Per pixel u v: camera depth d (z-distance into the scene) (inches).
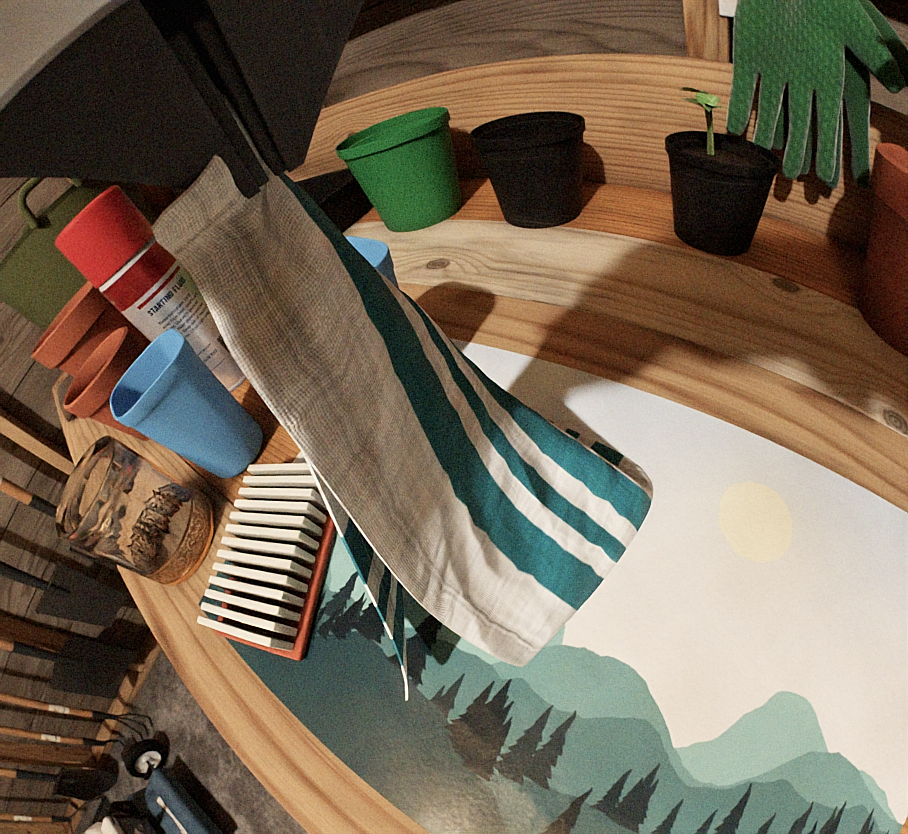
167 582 9.29
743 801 3.98
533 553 5.42
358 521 3.01
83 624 41.68
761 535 5.71
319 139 16.64
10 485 25.72
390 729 6.37
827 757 3.66
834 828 2.99
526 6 8.36
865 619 4.29
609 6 6.93
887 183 3.27
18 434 26.57
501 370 9.15
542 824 4.92
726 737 4.58
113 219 6.80
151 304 8.99
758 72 4.42
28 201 19.10
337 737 6.56
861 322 6.40
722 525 6.05
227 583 7.66
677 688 5.23
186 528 8.95
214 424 8.79
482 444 4.79
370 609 7.53
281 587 7.94
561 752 5.39
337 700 6.89
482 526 4.86
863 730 3.53
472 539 4.73
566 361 8.73
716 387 7.22
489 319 10.15
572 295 9.68
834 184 5.91
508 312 10.06
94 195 15.35
